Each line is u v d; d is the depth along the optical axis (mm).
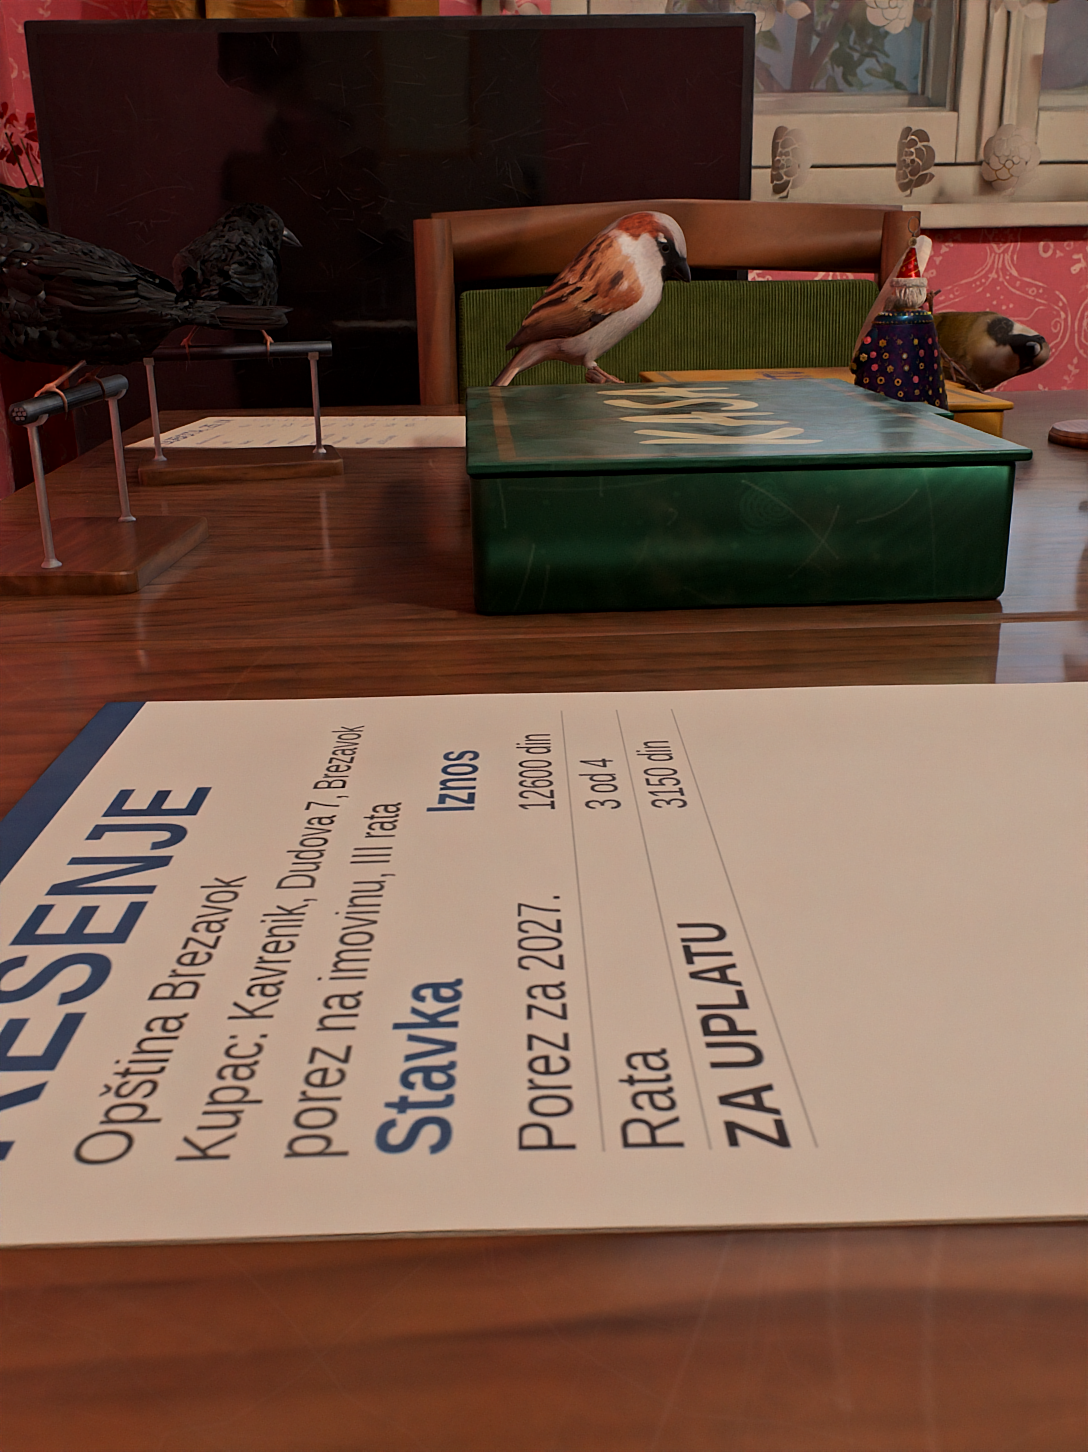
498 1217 170
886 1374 147
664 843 274
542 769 313
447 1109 191
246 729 343
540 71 1410
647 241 701
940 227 1794
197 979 226
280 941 238
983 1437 139
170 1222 170
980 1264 162
